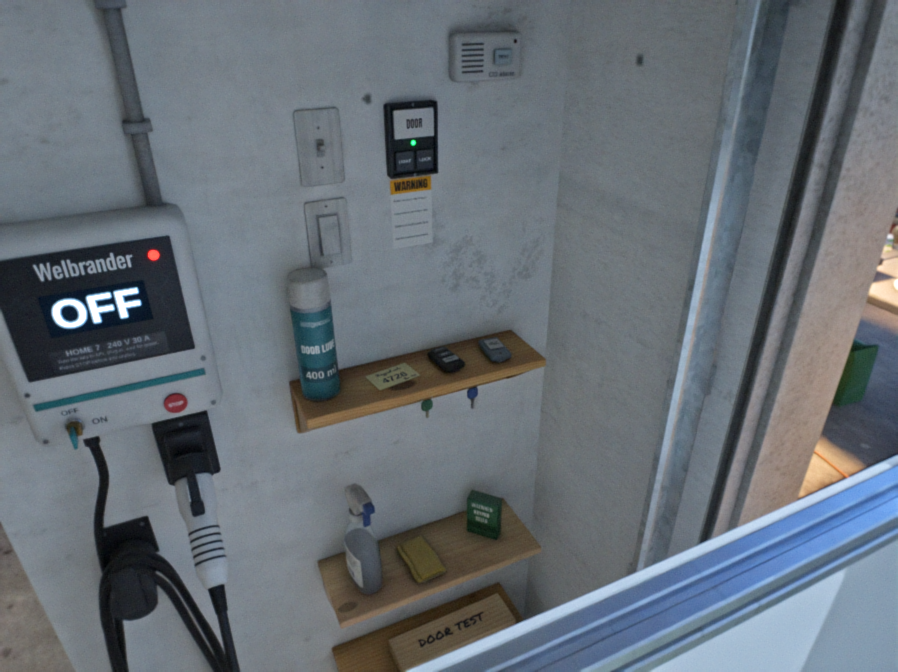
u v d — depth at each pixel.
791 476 1.060
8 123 0.778
